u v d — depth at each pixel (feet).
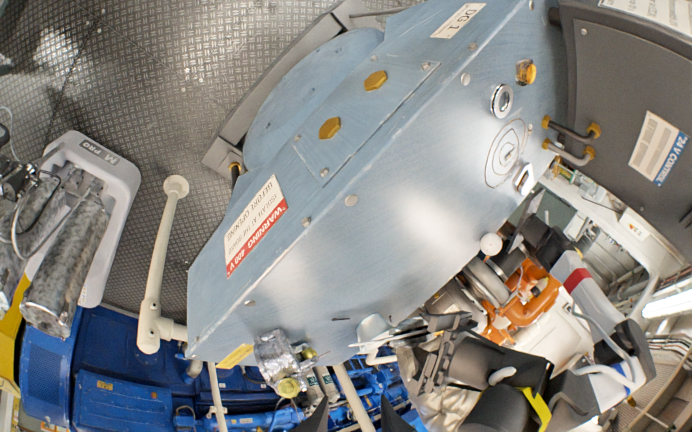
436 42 0.753
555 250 1.216
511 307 2.525
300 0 2.395
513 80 0.709
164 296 4.140
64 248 1.289
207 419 2.977
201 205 3.476
